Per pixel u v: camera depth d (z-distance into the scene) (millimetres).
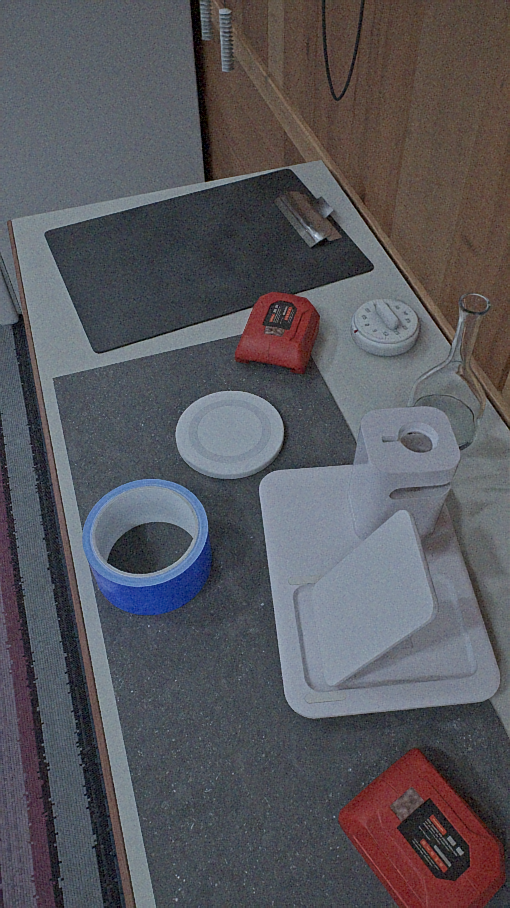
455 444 519
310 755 496
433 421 533
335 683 497
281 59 1090
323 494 606
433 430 530
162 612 561
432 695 499
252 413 677
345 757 495
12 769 1255
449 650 526
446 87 676
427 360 731
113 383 716
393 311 742
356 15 816
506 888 446
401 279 810
